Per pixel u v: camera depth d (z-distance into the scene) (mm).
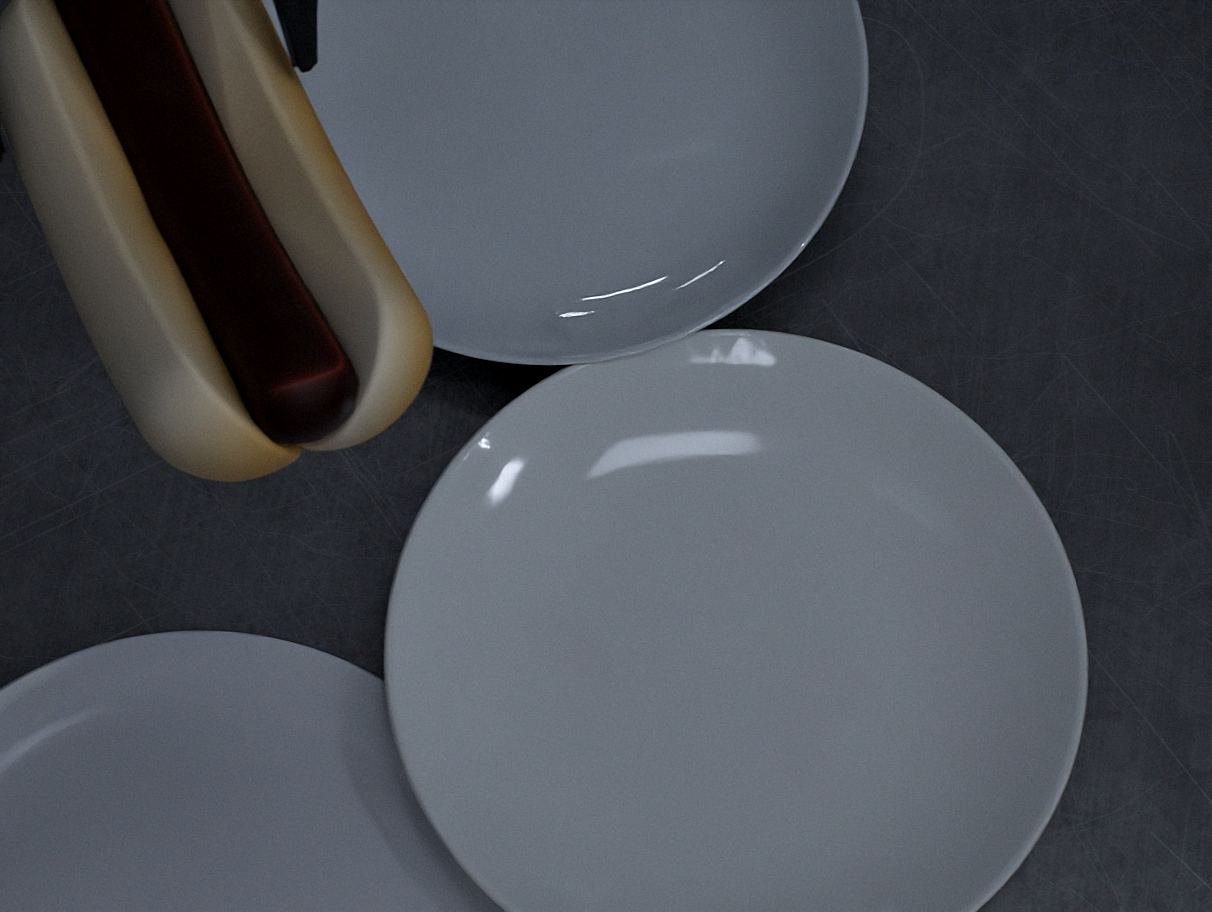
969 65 1136
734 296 1079
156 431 684
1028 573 1056
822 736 1046
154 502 1086
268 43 744
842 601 1063
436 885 1032
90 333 713
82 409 1098
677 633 1058
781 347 1080
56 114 728
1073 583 1049
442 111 1124
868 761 1043
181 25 753
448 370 1100
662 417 1080
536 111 1122
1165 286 1107
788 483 1077
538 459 1072
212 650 1055
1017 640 1051
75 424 1096
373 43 1134
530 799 1034
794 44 1121
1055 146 1125
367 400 687
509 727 1044
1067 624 1045
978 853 1021
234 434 680
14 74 737
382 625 1071
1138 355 1098
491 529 1064
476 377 1099
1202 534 1077
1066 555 1053
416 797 1022
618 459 1077
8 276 1114
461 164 1117
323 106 1123
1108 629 1066
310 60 735
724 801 1038
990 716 1044
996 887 1012
